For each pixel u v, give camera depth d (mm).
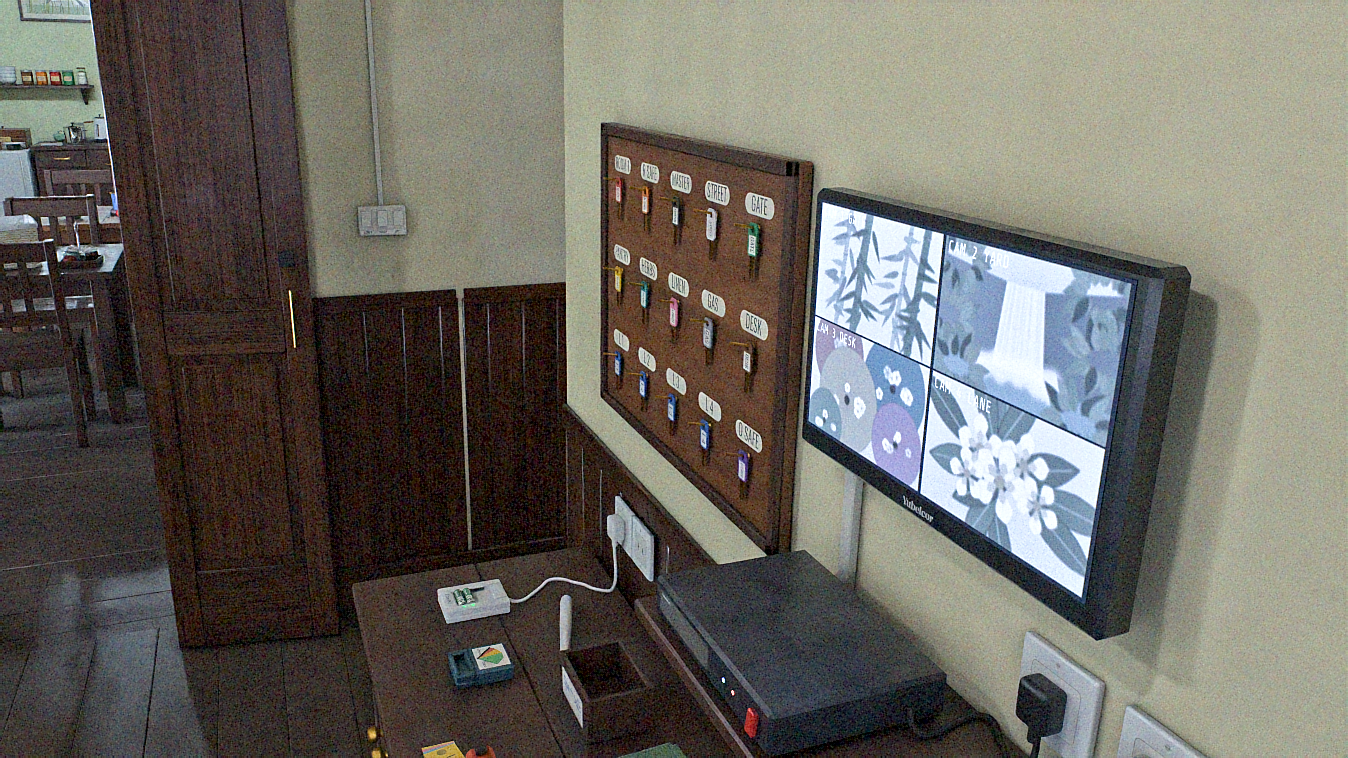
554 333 3311
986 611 920
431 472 3288
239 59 2622
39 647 3063
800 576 1076
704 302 1385
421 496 3299
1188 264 686
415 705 1519
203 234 2728
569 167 1969
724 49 1301
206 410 2867
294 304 2784
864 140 1029
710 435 1410
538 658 1643
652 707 1463
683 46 1418
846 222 971
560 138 3141
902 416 916
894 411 927
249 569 3029
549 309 3281
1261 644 662
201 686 2893
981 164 869
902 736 901
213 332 2806
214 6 2574
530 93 3067
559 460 3449
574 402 2091
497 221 3141
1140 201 718
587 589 1859
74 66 9140
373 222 2979
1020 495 780
